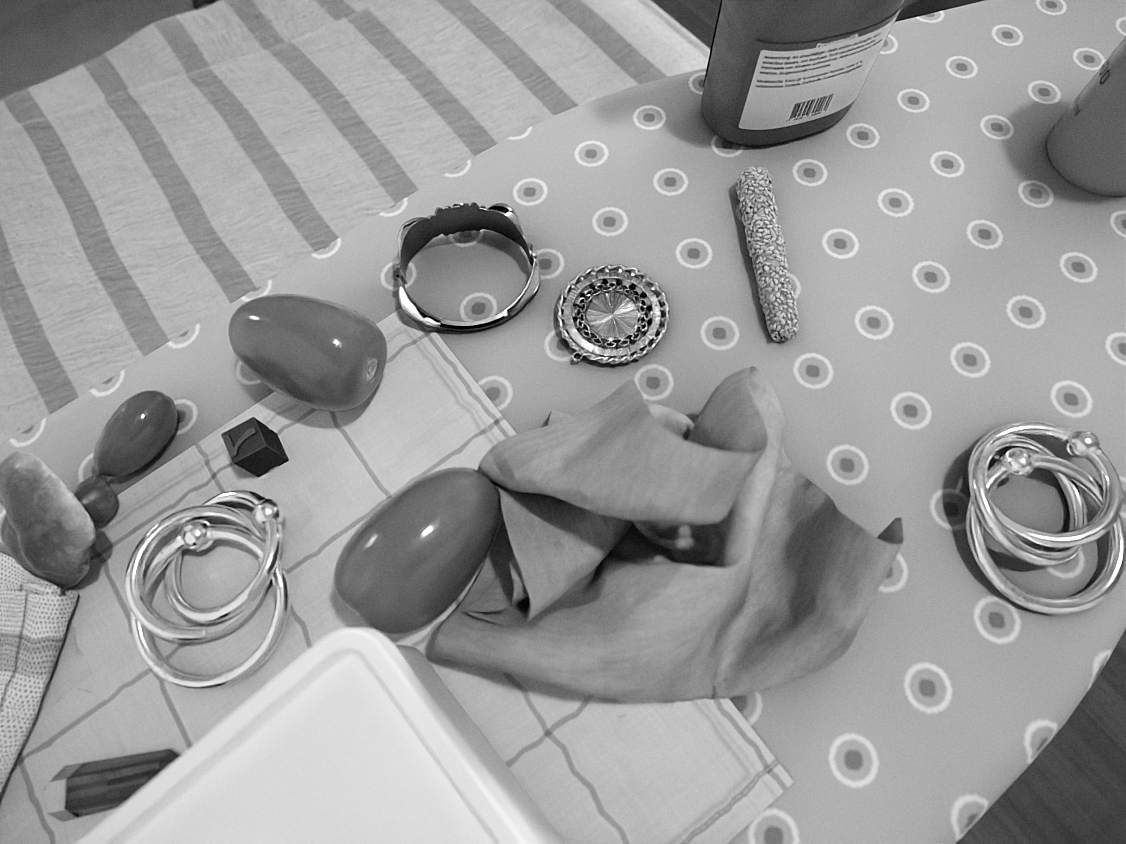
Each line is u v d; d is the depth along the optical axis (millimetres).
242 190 761
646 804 228
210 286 714
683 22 1591
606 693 212
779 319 285
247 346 254
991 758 230
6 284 726
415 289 309
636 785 230
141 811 168
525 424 282
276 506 256
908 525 261
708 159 332
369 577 213
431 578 218
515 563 229
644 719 238
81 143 800
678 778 230
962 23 362
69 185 776
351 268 315
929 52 355
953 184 322
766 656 230
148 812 170
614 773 232
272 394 291
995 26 361
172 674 242
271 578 251
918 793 226
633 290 300
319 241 732
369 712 182
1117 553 247
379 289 310
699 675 223
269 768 177
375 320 304
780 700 239
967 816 225
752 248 302
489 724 239
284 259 726
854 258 308
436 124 789
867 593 209
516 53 829
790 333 286
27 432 290
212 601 258
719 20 292
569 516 242
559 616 224
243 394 292
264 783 176
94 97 874
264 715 178
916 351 289
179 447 284
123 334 696
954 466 269
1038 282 300
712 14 1598
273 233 738
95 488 260
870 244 310
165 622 242
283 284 313
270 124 800
